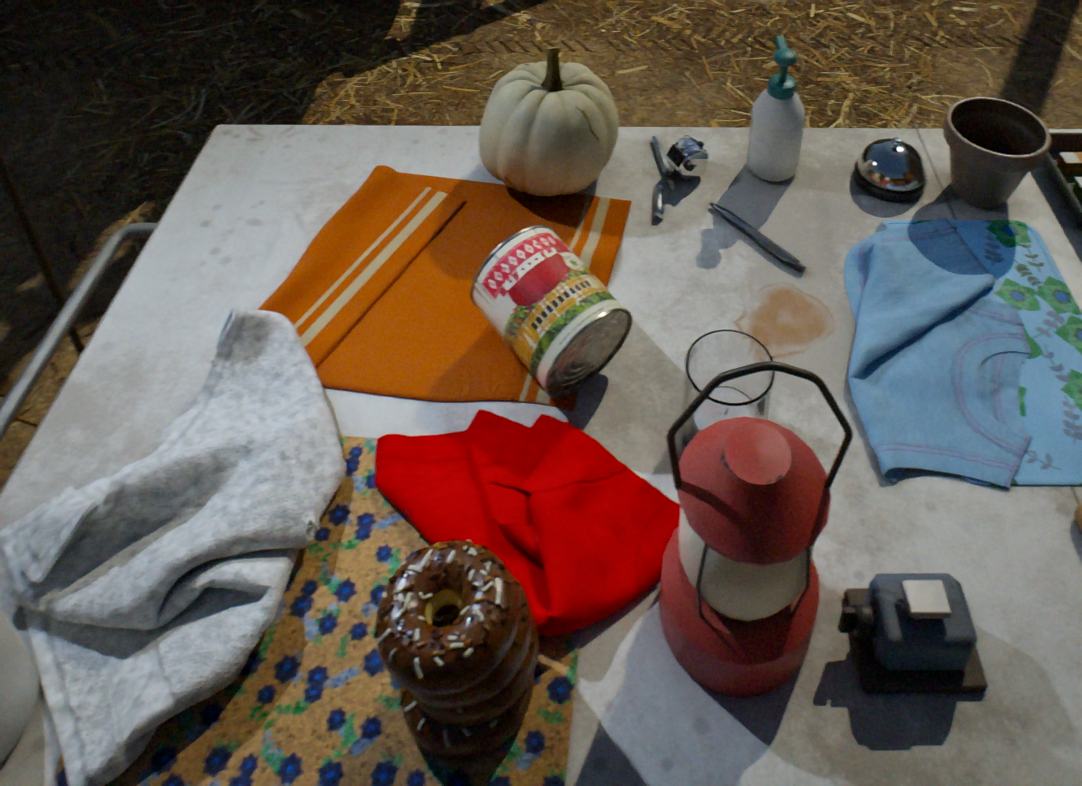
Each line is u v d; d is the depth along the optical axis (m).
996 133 1.124
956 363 0.897
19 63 2.587
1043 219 1.084
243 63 2.606
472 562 0.619
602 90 1.086
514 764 0.628
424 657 0.570
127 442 0.826
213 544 0.698
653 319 0.951
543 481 0.786
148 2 2.876
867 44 2.742
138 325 0.934
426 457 0.812
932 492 0.799
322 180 1.120
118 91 2.486
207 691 0.638
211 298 0.965
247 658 0.660
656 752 0.637
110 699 0.647
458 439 0.826
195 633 0.671
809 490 0.612
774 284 0.994
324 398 0.847
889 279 0.974
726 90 2.536
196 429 0.806
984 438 0.839
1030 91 2.555
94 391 0.869
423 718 0.622
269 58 2.629
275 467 0.756
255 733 0.640
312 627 0.697
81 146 2.292
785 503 0.597
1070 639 0.702
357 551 0.746
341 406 0.860
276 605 0.683
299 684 0.666
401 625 0.586
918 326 0.926
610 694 0.666
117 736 0.610
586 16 2.849
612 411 0.860
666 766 0.631
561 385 0.853
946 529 0.772
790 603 0.662
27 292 1.902
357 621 0.702
